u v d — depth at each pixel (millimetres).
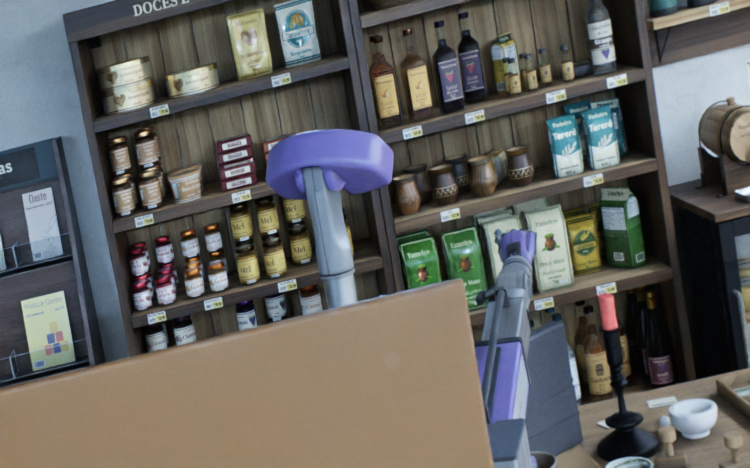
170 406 861
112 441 866
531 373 2808
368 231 4554
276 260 4272
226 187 4244
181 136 4536
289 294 4597
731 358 4063
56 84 4560
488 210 4174
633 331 4479
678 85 4467
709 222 4031
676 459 2636
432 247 4260
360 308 847
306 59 4293
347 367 852
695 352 4406
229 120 4521
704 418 2734
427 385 852
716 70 4454
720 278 4031
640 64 4117
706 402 2793
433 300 844
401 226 4193
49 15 4528
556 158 4200
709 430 2772
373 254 4274
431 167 4512
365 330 848
